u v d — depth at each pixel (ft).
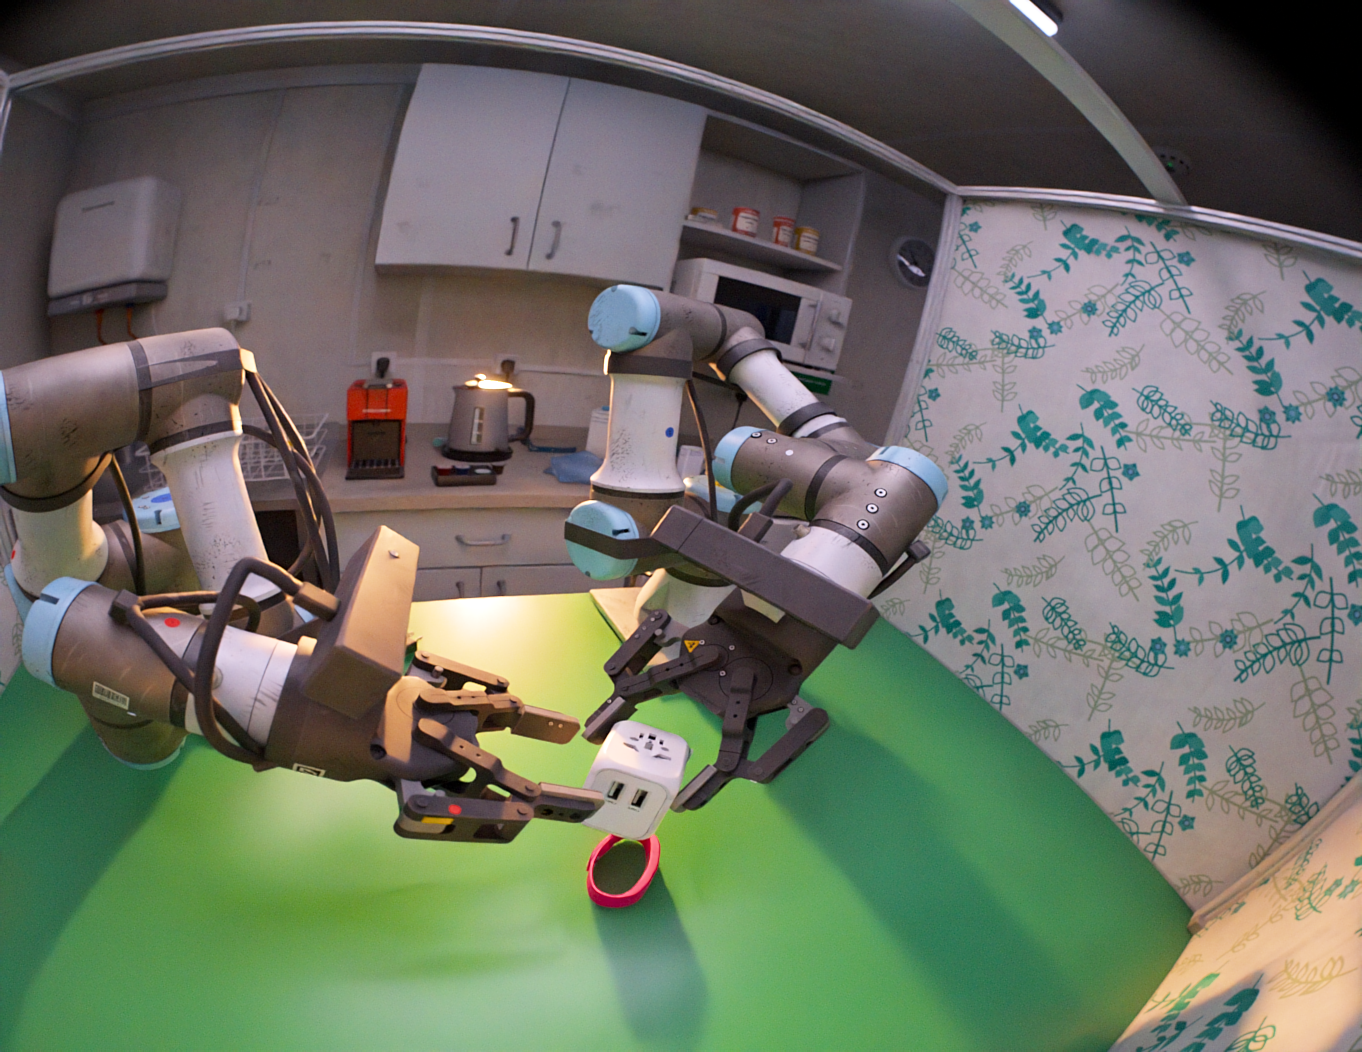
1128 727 1.532
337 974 0.931
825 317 4.079
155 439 0.817
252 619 0.959
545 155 2.794
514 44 0.840
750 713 1.076
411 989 0.941
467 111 2.345
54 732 1.274
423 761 0.831
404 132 2.356
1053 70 0.378
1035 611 1.940
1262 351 0.717
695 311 1.433
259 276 3.495
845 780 1.690
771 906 1.251
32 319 2.479
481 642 2.107
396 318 4.247
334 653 0.573
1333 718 0.696
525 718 1.091
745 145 3.341
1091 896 1.231
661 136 2.823
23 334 2.444
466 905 1.163
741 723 1.038
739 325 1.550
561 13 1.576
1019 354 1.719
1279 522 0.872
